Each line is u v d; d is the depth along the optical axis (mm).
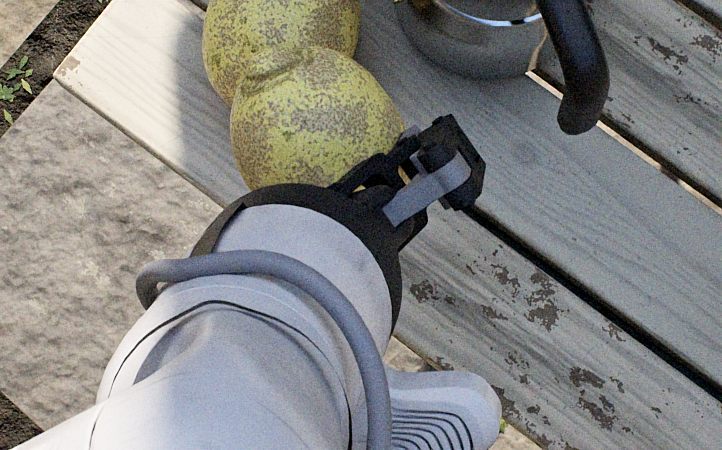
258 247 471
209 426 328
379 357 436
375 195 552
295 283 441
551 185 787
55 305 1505
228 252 447
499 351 774
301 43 730
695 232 782
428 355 775
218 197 788
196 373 342
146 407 335
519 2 680
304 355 414
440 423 501
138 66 799
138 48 801
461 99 794
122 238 1514
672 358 794
